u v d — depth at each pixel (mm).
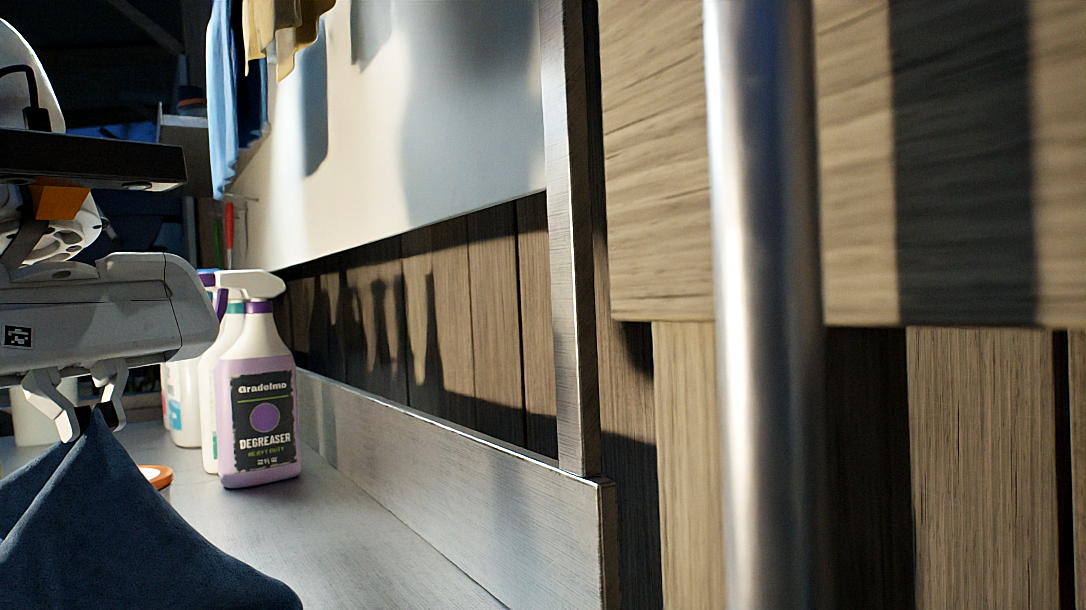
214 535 717
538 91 458
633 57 262
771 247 155
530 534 482
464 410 1022
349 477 915
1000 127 153
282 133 1241
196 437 1166
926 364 417
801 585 156
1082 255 141
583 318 420
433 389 1133
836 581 247
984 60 155
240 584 442
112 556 420
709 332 263
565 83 416
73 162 424
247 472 893
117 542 423
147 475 773
